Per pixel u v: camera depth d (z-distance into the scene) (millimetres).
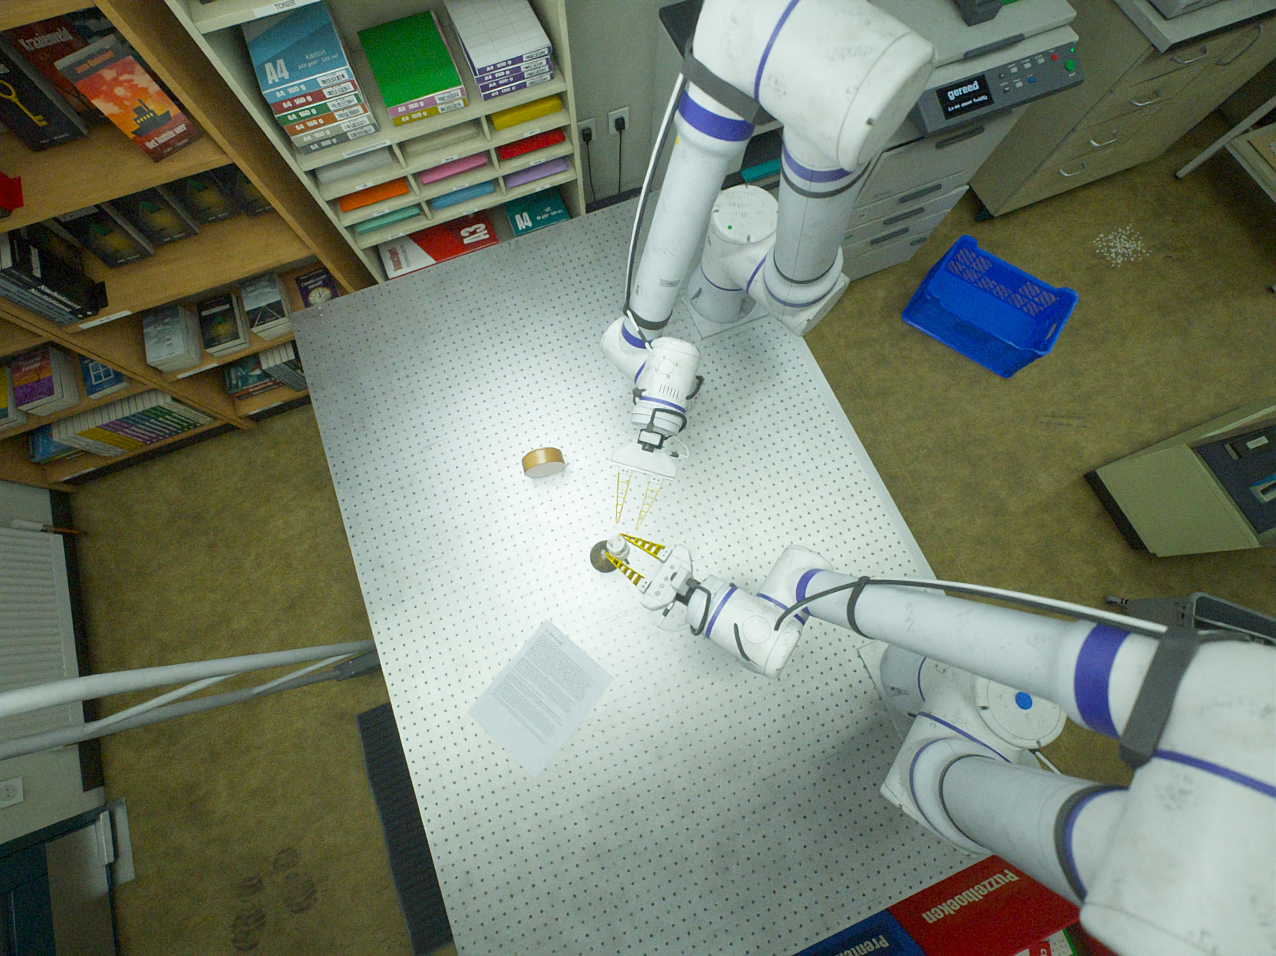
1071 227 2487
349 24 1296
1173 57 1752
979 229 2487
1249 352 2308
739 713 1089
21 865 1578
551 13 1215
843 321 2360
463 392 1285
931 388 2270
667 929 990
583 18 1501
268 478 2178
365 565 1174
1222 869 307
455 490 1219
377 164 1362
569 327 1331
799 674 1109
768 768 1061
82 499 2158
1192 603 1715
